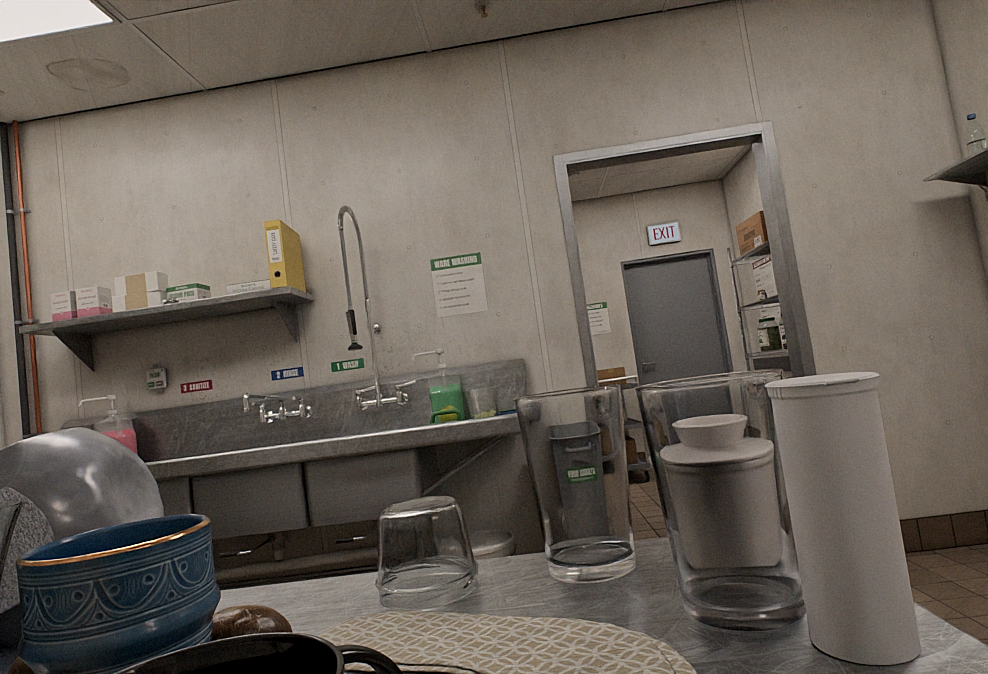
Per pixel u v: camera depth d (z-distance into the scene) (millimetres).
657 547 496
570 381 2896
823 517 288
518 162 2987
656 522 3823
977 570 2441
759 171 2988
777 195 2875
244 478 2428
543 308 2929
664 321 6066
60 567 249
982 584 2304
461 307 2958
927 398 2771
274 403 2944
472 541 2598
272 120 3096
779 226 2865
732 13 2959
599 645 326
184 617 269
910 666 273
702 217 5999
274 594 511
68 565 249
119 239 3114
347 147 3057
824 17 2924
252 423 2945
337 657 187
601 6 2872
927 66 2872
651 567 450
